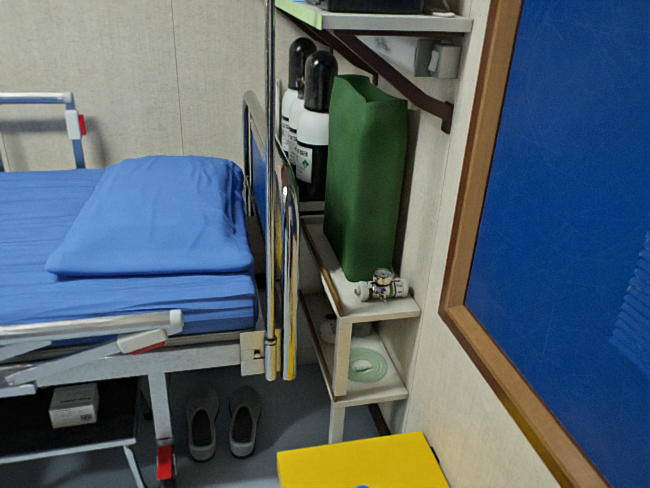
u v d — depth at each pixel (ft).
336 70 5.176
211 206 4.419
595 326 2.348
